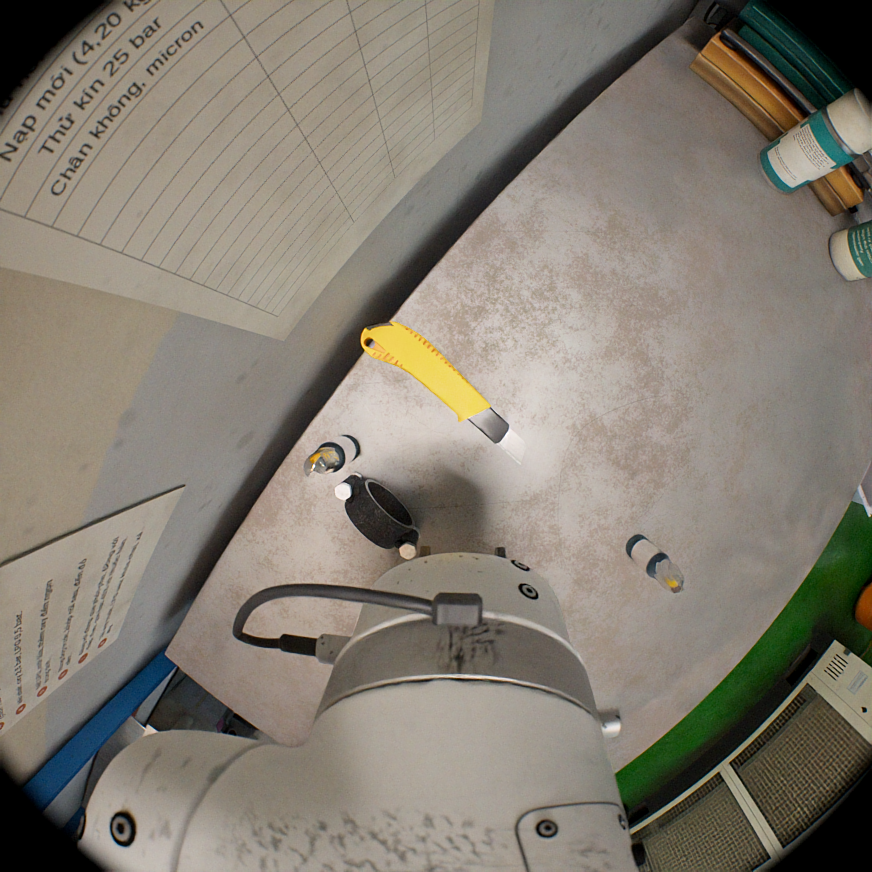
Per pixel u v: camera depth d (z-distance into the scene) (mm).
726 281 352
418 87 156
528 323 367
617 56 336
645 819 1285
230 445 308
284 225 168
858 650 1287
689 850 924
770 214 337
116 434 156
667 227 349
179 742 62
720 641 397
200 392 210
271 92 96
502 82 216
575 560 390
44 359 90
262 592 110
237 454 336
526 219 356
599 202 350
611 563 389
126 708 372
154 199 92
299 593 104
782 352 356
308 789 53
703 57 282
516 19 152
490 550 391
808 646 1273
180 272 129
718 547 383
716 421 369
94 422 135
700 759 1351
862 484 1150
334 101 124
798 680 1192
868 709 715
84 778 422
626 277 358
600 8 193
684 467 376
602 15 207
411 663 83
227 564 405
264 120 105
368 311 391
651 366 366
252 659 418
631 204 348
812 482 371
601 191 348
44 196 55
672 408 370
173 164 88
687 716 1334
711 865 758
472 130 251
